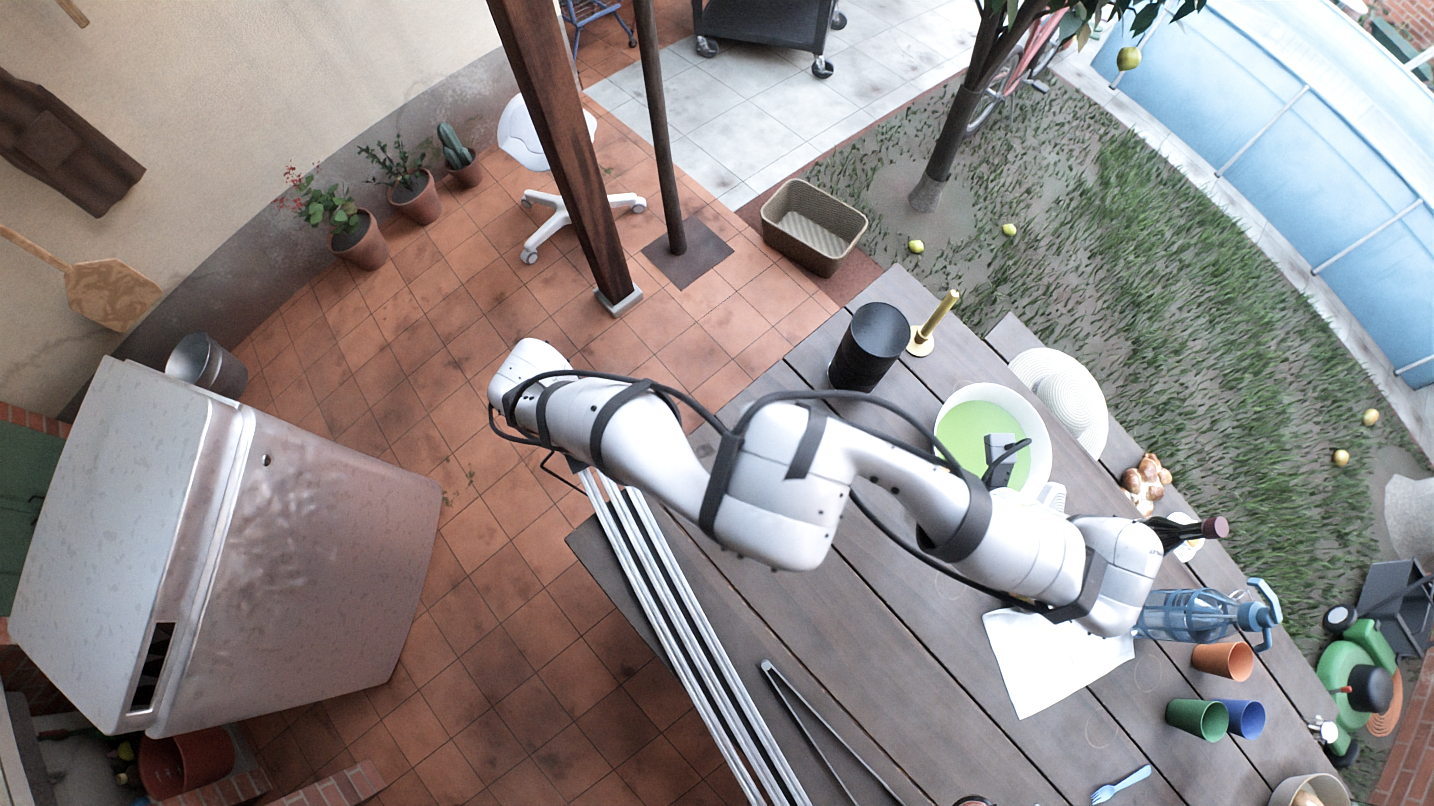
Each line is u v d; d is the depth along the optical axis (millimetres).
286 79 1334
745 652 822
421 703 1450
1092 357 1796
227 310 1763
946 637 816
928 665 802
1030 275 1897
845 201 2044
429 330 1896
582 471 912
